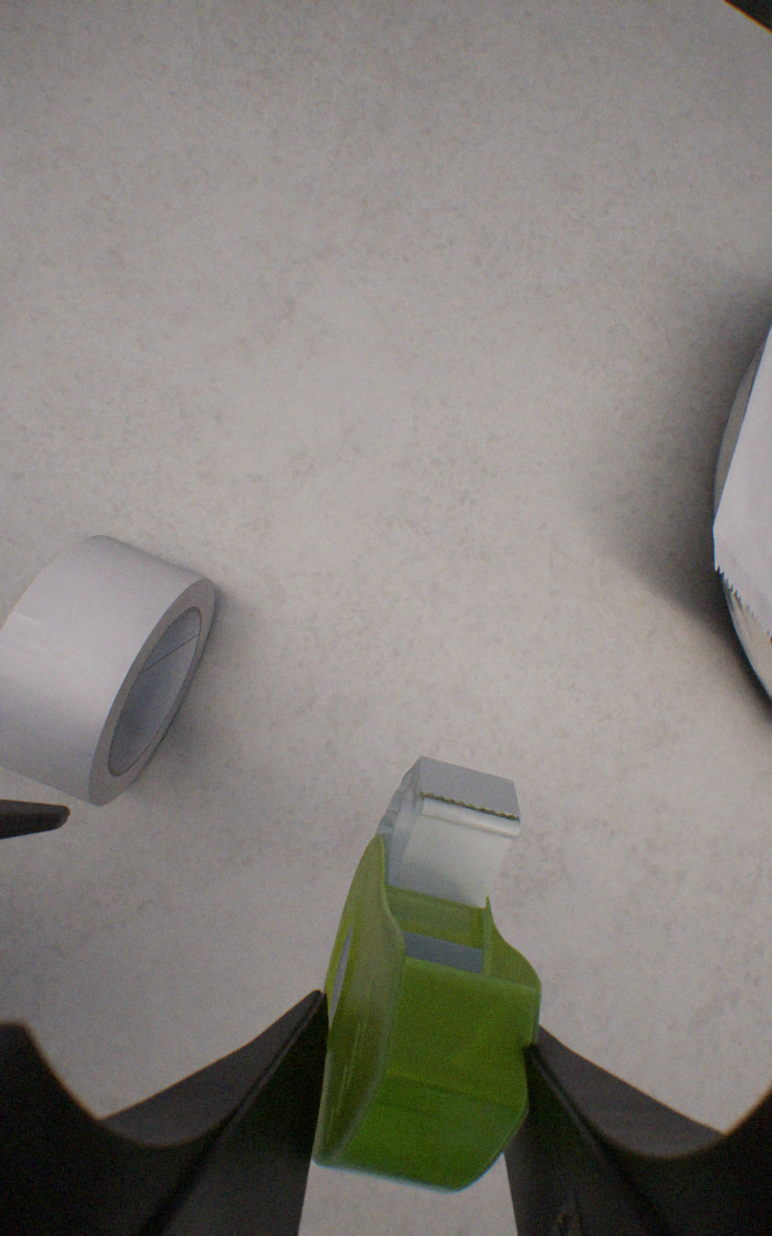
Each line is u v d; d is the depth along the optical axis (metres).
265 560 0.356
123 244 0.371
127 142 0.379
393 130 0.391
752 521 0.269
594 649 0.363
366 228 0.383
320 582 0.357
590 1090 0.080
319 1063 0.121
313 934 0.336
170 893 0.333
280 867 0.338
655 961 0.346
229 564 0.354
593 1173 0.066
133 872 0.333
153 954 0.329
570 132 0.399
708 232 0.398
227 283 0.373
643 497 0.375
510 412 0.376
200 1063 0.325
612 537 0.371
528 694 0.358
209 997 0.329
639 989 0.344
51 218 0.370
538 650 0.361
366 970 0.119
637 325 0.388
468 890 0.136
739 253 0.398
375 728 0.350
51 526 0.350
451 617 0.360
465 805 0.127
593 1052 0.338
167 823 0.337
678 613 0.369
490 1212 0.326
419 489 0.367
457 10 0.404
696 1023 0.344
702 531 0.375
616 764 0.356
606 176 0.398
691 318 0.391
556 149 0.397
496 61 0.401
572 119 0.401
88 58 0.383
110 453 0.357
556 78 0.403
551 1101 0.082
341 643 0.354
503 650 0.359
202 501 0.357
